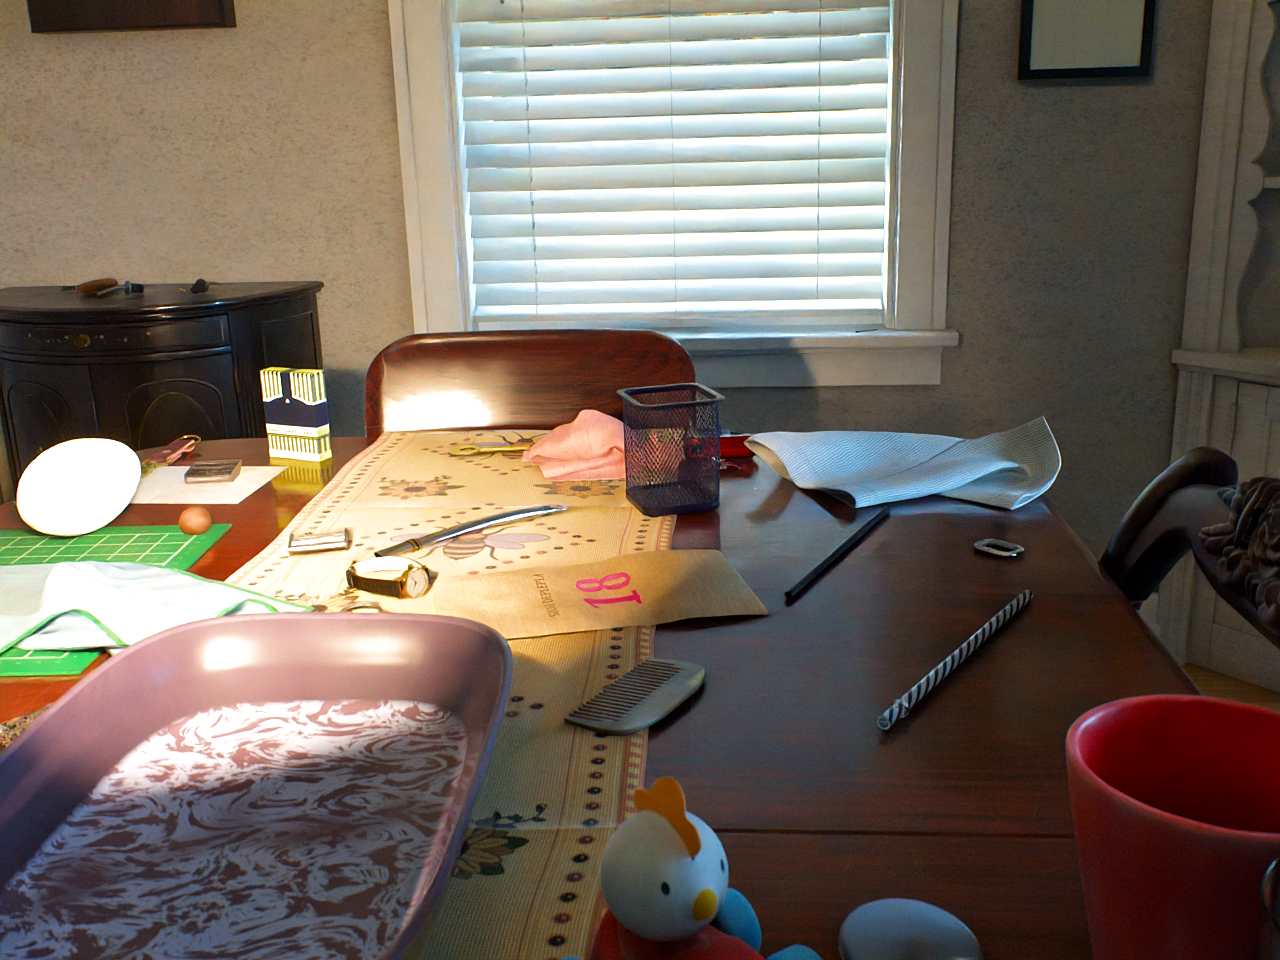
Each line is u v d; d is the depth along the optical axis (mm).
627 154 2405
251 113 2413
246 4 2357
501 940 525
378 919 527
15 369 2262
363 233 2462
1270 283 2341
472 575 942
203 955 507
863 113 2363
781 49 2333
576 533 1038
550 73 2387
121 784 642
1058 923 528
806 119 2369
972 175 2343
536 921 536
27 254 2526
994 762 659
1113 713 509
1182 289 2372
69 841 592
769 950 516
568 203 2440
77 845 588
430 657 728
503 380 1437
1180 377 2399
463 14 2354
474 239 2489
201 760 664
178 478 1241
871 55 2314
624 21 2350
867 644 809
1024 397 2452
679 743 688
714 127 2380
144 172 2461
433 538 1010
